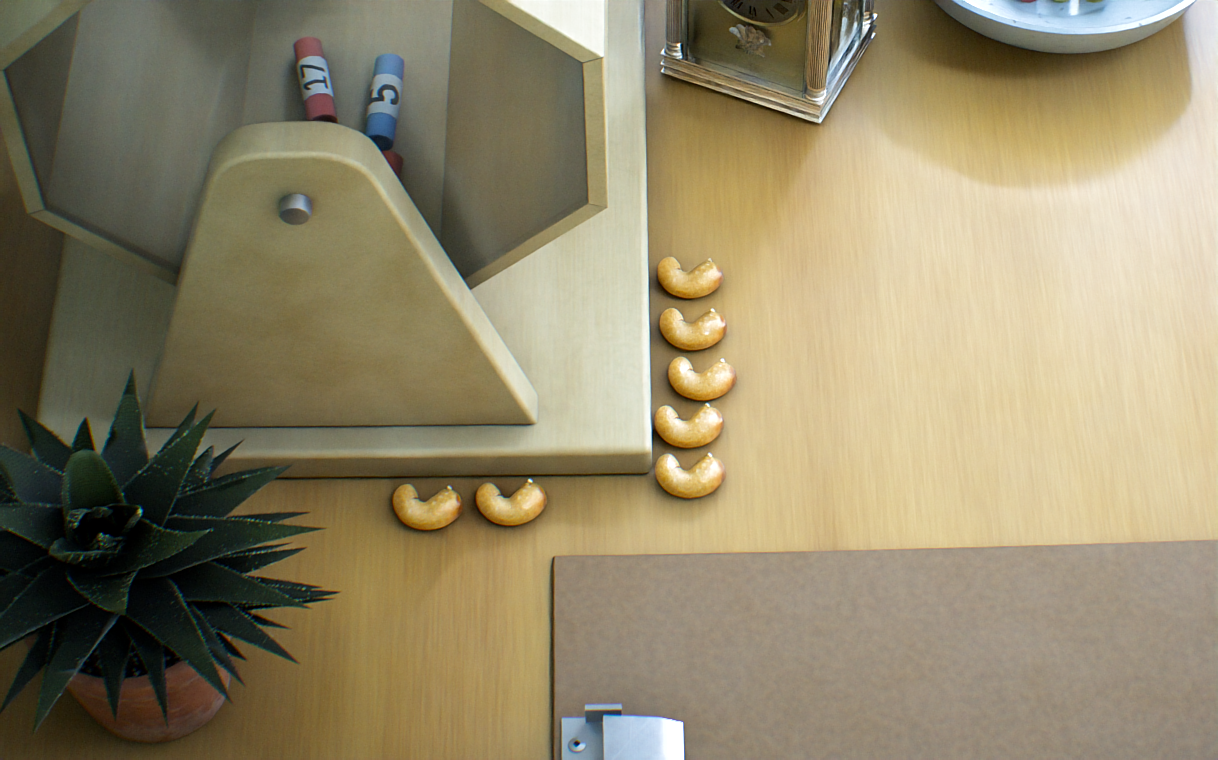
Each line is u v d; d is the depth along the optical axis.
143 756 0.874
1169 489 0.970
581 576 0.929
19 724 0.879
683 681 0.903
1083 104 1.096
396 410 0.941
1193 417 0.992
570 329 0.984
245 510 0.943
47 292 1.004
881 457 0.974
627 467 0.957
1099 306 1.026
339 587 0.924
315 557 0.932
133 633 0.817
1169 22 1.093
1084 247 1.045
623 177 1.034
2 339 0.987
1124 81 1.106
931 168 1.068
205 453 0.869
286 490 0.950
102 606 0.777
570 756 0.880
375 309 0.892
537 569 0.934
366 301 0.888
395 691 0.897
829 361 1.002
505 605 0.923
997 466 0.973
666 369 0.995
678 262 1.030
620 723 0.882
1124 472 0.974
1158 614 0.930
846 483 0.965
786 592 0.929
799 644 0.915
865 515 0.956
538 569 0.934
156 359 0.964
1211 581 0.940
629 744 0.877
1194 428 0.989
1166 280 1.036
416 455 0.944
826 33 1.039
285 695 0.894
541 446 0.948
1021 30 1.072
